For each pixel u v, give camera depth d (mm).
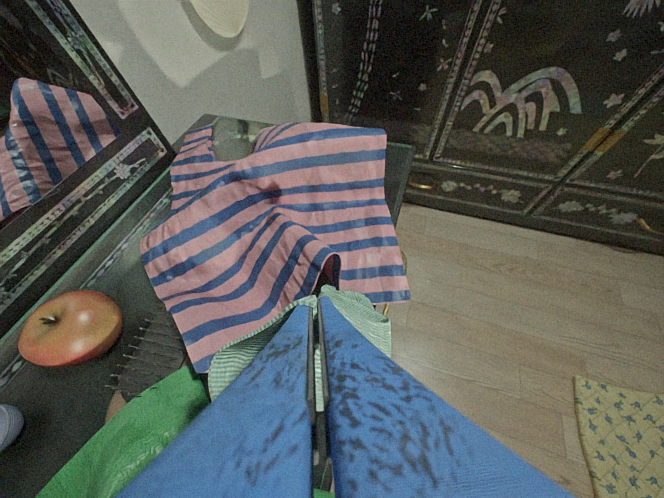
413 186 1099
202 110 510
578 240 1076
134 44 367
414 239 1130
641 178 772
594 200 880
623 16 528
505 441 736
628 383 793
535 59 629
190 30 443
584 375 812
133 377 220
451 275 1026
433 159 956
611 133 702
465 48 656
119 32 346
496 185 959
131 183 362
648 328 875
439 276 1027
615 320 895
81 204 311
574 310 922
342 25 703
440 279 1019
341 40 734
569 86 650
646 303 920
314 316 86
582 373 815
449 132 851
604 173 796
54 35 254
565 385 800
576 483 680
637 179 778
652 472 673
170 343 233
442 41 660
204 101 509
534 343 871
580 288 965
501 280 1001
